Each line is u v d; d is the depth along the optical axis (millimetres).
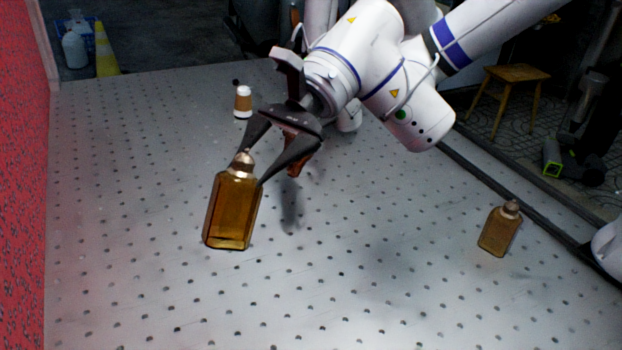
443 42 725
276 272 891
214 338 756
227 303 820
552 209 1118
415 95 653
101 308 793
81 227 979
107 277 854
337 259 931
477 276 910
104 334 749
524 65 2854
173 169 1181
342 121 1297
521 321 818
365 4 655
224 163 1213
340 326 791
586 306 855
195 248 935
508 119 3118
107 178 1126
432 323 806
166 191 1094
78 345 728
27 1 1382
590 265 950
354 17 644
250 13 3058
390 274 903
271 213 1046
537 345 775
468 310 835
